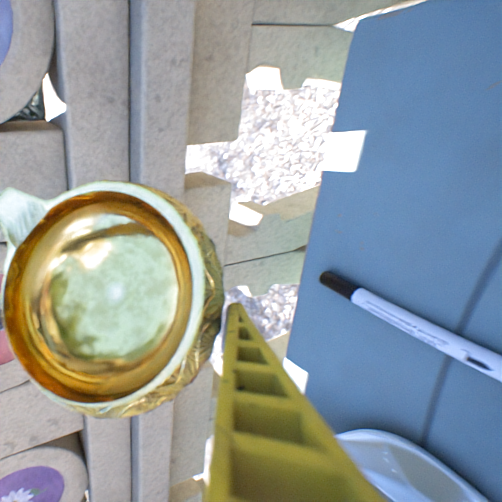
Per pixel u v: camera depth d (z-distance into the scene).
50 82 0.317
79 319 0.146
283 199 0.487
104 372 0.131
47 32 0.265
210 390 0.494
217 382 0.542
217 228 0.398
